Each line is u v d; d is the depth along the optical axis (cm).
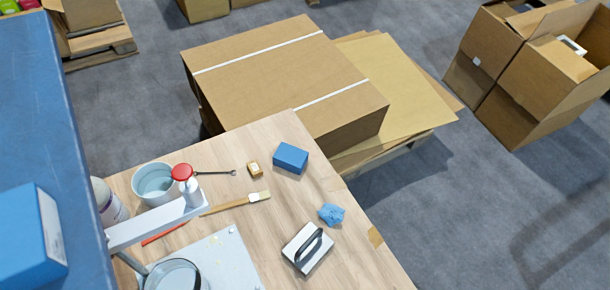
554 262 178.1
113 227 59.4
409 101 190.0
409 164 206.9
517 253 179.5
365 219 87.7
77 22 228.4
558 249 182.4
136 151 198.7
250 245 81.8
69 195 35.3
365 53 210.6
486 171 207.9
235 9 283.1
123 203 81.1
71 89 221.9
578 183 207.6
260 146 98.3
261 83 157.1
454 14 301.1
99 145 199.3
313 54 171.0
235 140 98.9
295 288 77.0
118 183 88.6
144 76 232.9
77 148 38.6
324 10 291.0
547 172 210.6
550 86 178.8
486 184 202.5
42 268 28.3
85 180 36.5
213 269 77.1
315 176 93.9
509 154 216.5
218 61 163.4
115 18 238.7
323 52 172.4
